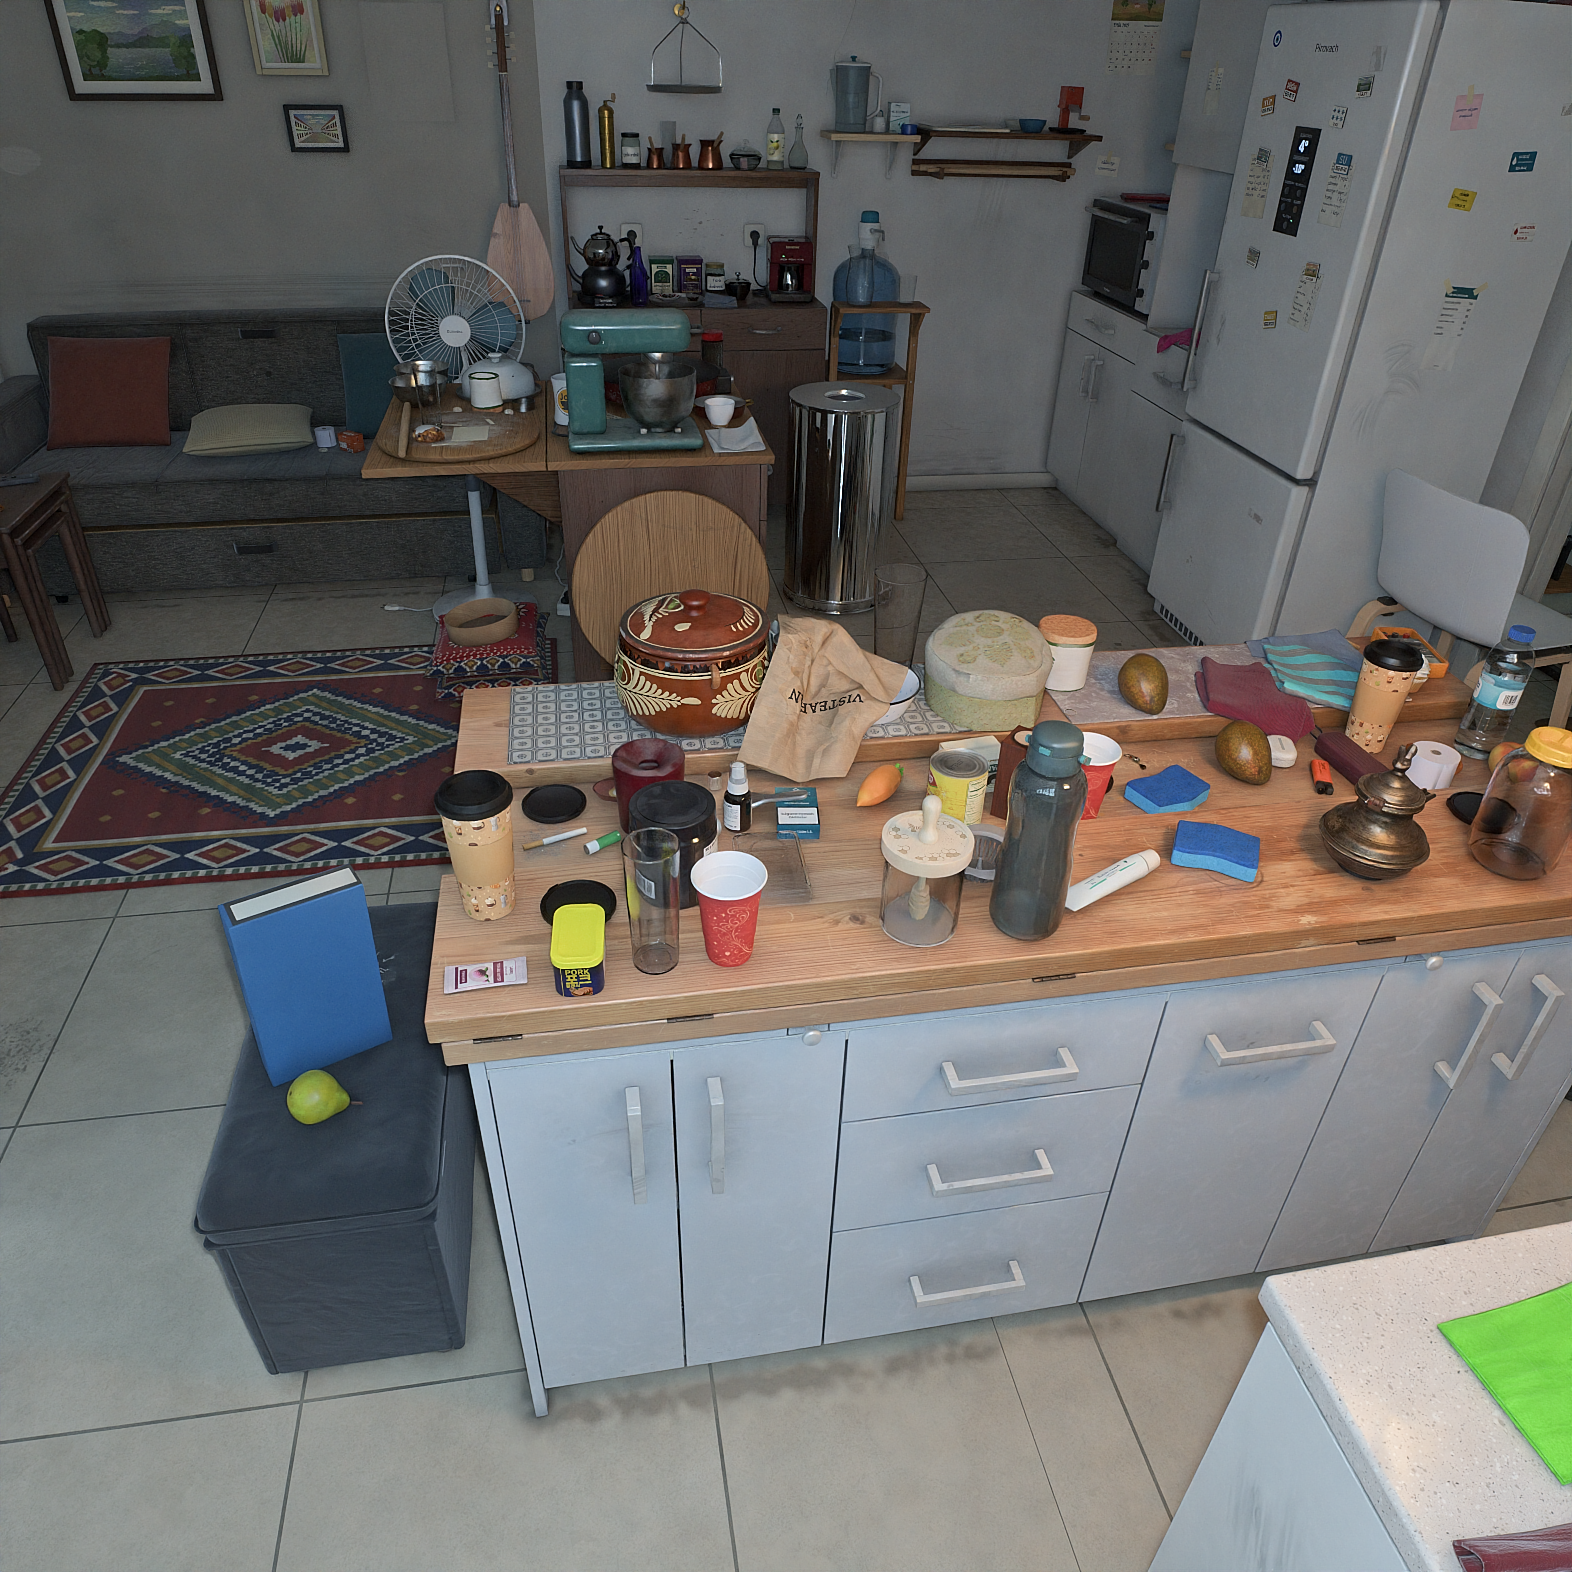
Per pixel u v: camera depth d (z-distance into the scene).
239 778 2.984
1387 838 1.330
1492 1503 0.716
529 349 4.485
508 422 2.990
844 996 1.221
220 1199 1.410
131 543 3.754
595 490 2.830
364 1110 1.525
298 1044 1.538
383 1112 1.525
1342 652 1.874
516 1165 1.315
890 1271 1.575
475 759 1.548
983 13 4.123
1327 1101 1.544
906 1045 1.323
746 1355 1.627
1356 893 1.352
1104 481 4.578
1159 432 4.055
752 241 4.383
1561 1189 2.001
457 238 4.221
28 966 2.370
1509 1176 1.752
